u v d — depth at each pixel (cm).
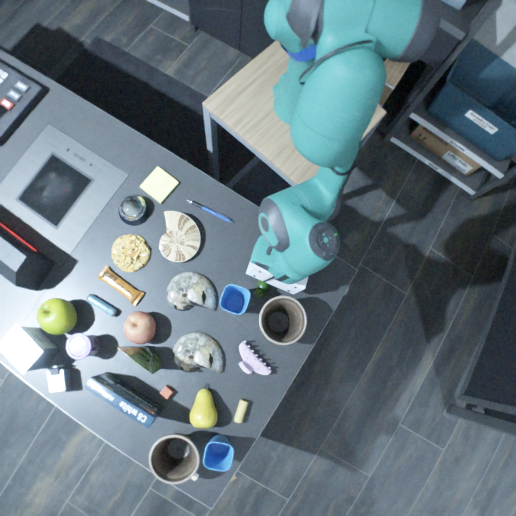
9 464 163.2
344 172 67.8
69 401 88.7
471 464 181.7
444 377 189.8
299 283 87.2
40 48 208.0
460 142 178.0
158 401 90.8
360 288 195.3
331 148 53.2
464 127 171.8
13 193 97.6
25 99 99.8
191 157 201.3
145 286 96.0
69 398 88.9
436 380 189.1
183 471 82.1
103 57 209.4
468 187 201.7
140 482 167.8
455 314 197.0
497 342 170.0
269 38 185.0
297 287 87.8
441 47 135.5
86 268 95.6
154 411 83.1
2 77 99.9
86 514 162.2
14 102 99.3
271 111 107.4
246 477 172.6
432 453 181.5
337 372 186.0
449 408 185.4
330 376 185.3
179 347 92.2
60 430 169.2
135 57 211.2
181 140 202.7
